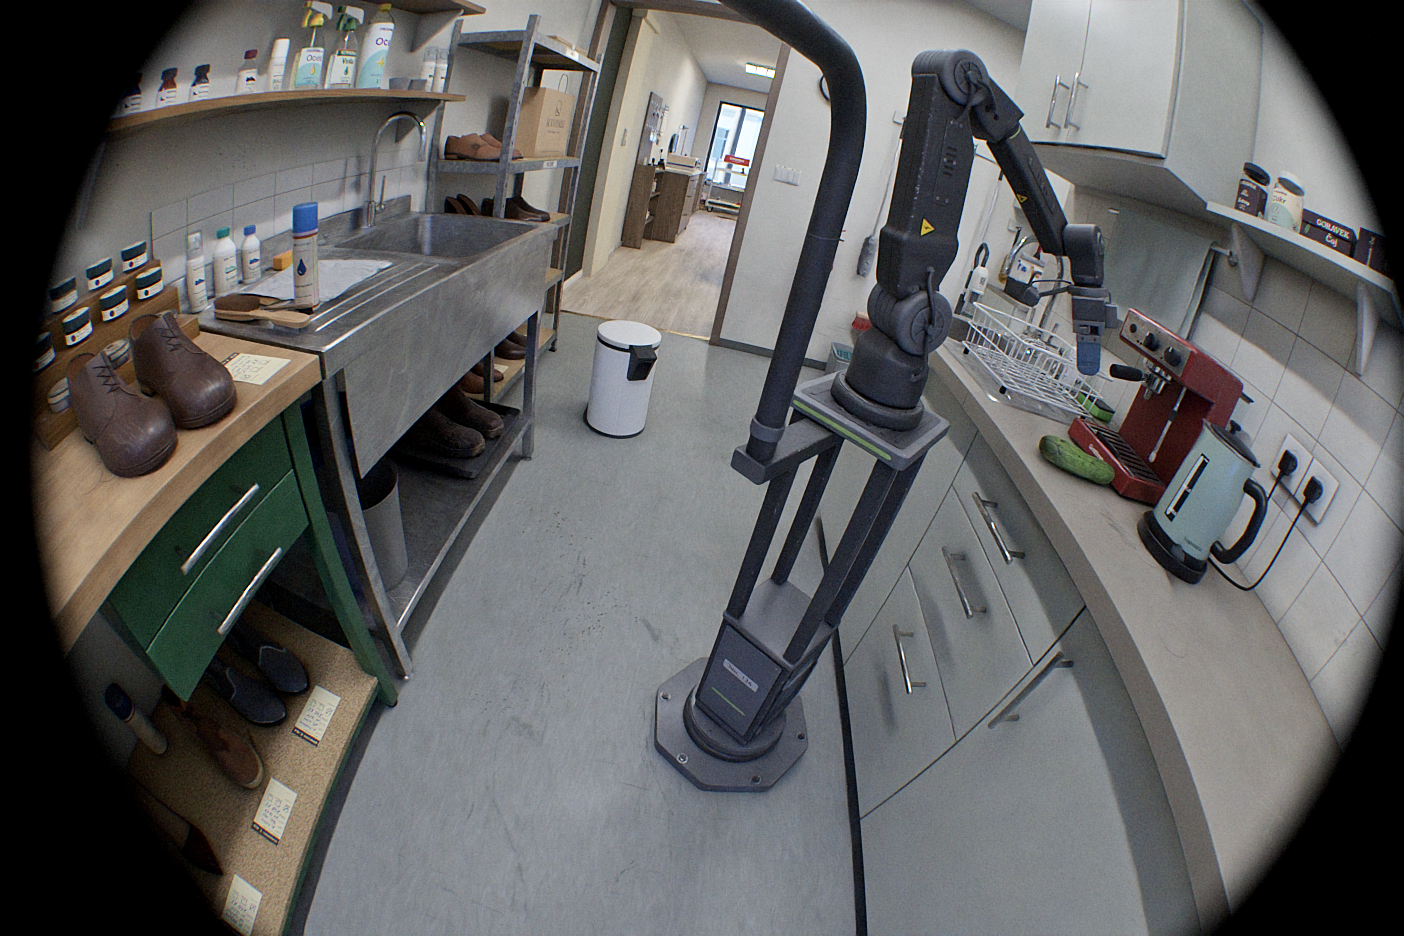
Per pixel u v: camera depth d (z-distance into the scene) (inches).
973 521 33.86
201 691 23.17
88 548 6.82
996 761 22.97
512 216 77.13
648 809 37.03
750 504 78.34
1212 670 14.21
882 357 24.71
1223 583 20.92
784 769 41.36
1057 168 46.56
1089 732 17.07
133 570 9.54
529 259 52.87
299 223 22.64
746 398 108.62
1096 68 29.09
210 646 14.52
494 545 59.27
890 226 22.63
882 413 25.37
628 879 30.72
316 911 16.81
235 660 27.85
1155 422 29.14
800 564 69.28
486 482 57.11
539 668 46.95
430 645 44.90
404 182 53.23
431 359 36.64
